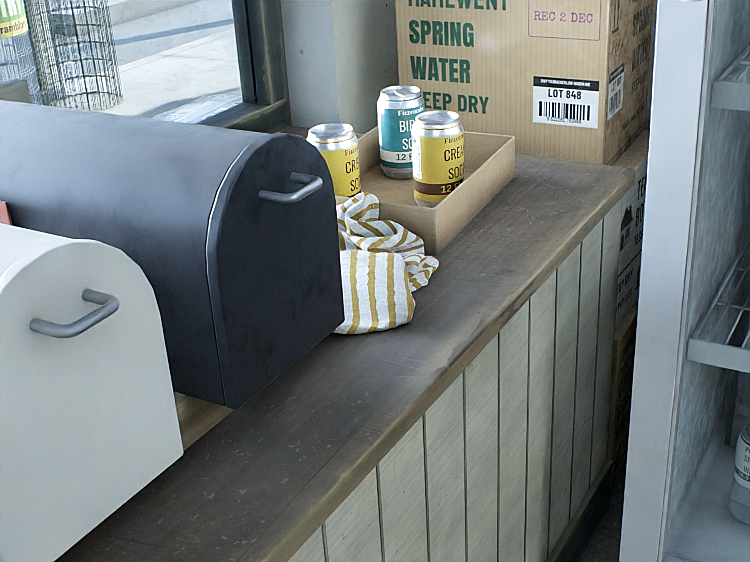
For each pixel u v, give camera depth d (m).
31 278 0.589
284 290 0.831
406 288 1.045
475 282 1.105
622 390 1.655
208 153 0.778
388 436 0.857
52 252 0.600
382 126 1.380
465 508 1.099
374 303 1.028
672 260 1.097
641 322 1.148
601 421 1.564
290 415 0.883
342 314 0.924
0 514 0.600
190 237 0.756
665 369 1.157
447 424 1.012
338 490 0.794
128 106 4.167
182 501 0.780
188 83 4.466
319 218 0.859
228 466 0.819
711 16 0.974
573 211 1.277
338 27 1.586
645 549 1.278
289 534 0.740
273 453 0.832
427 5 1.514
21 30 3.748
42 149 0.848
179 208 0.762
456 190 1.202
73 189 0.816
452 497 1.061
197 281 0.765
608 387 1.564
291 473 0.806
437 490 1.021
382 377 0.933
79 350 0.635
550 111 1.491
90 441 0.658
